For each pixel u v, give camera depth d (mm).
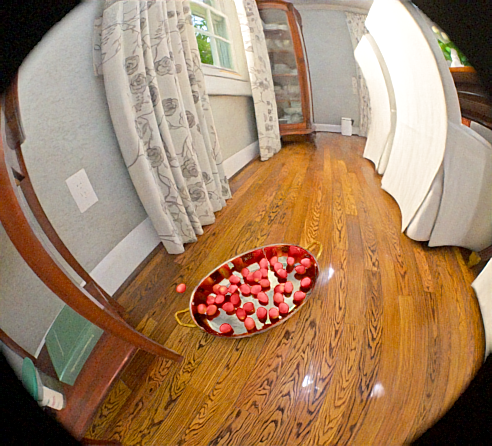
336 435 96
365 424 90
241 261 488
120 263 474
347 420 120
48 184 223
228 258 549
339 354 258
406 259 391
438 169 266
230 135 1017
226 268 471
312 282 411
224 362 291
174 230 536
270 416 176
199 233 646
